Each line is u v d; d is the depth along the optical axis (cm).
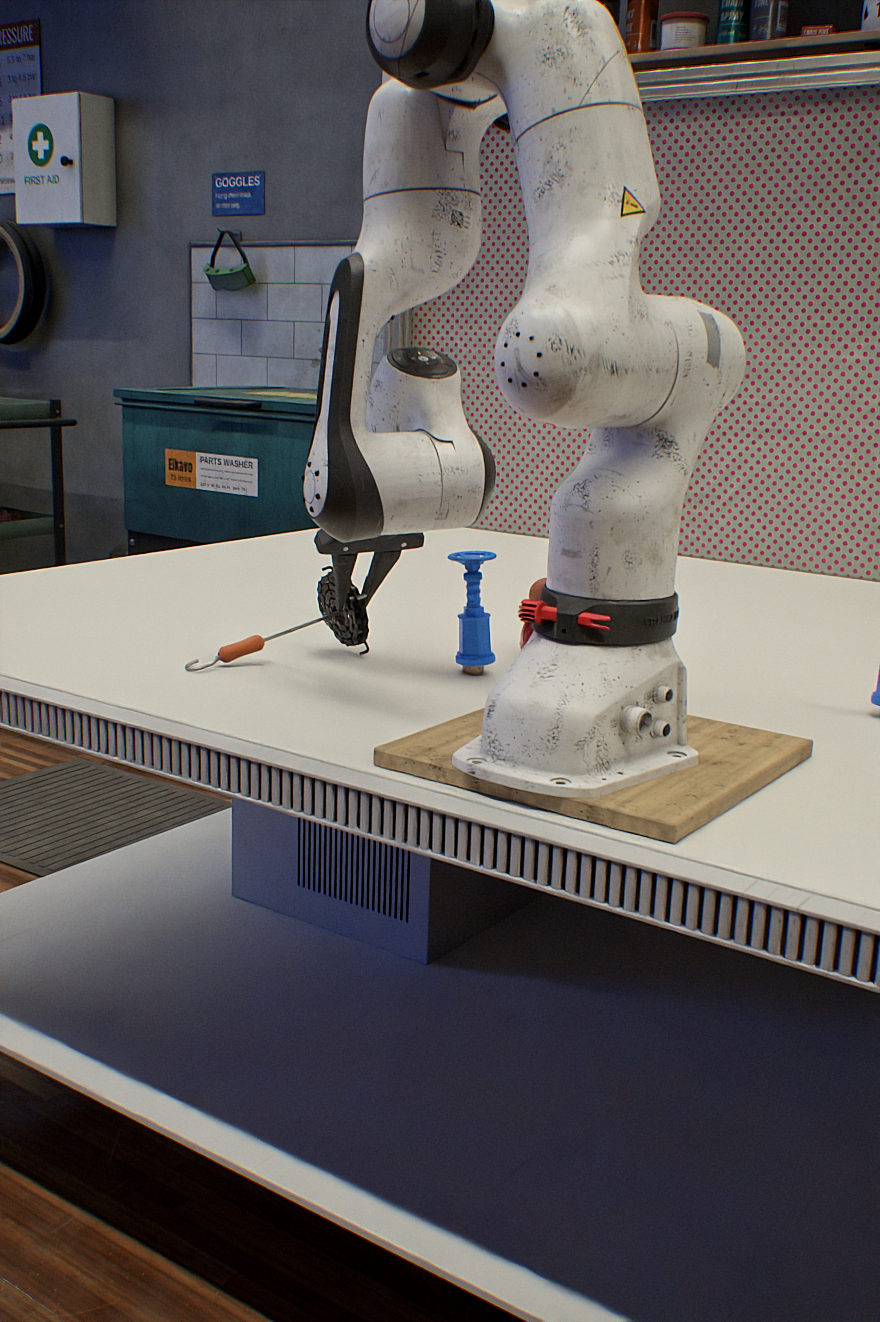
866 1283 127.2
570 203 107.5
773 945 93.4
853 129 208.3
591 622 110.8
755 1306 123.7
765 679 152.5
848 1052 168.8
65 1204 170.4
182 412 316.5
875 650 169.0
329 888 196.2
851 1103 157.4
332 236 359.2
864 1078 162.9
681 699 115.7
